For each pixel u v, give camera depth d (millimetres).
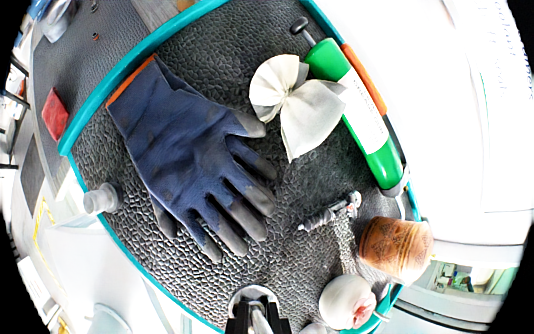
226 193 191
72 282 155
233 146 204
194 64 207
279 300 224
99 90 144
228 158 195
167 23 179
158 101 171
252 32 238
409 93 247
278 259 228
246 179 200
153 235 175
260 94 206
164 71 183
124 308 216
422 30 160
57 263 139
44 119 132
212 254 177
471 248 202
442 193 275
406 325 665
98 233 227
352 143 288
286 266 231
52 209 576
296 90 201
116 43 226
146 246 169
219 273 199
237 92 225
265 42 244
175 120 177
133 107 159
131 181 170
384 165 252
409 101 256
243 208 195
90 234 214
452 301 445
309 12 282
